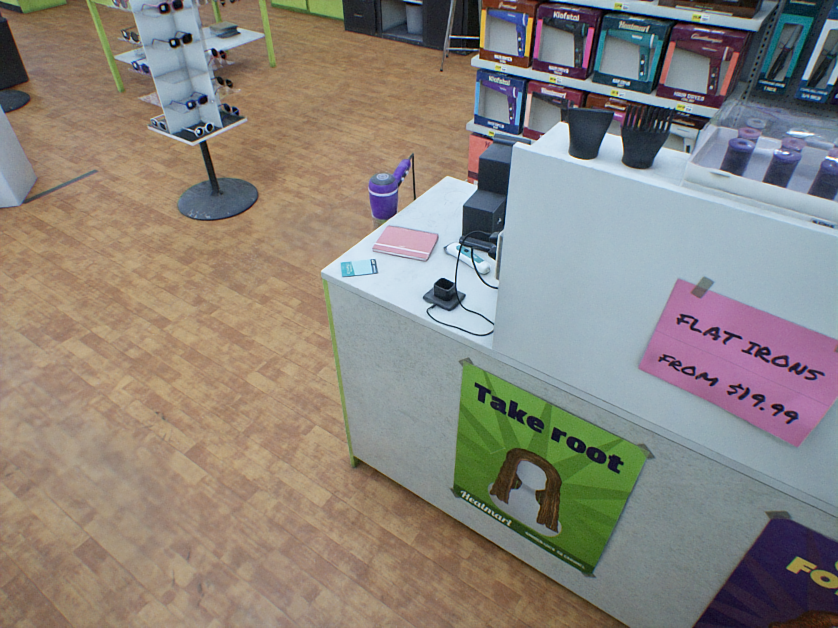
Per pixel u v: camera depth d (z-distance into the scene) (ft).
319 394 7.788
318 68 17.280
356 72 16.994
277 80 16.570
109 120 14.594
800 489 3.369
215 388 7.886
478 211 5.025
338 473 6.871
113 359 8.317
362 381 5.651
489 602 5.751
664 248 3.017
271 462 6.995
